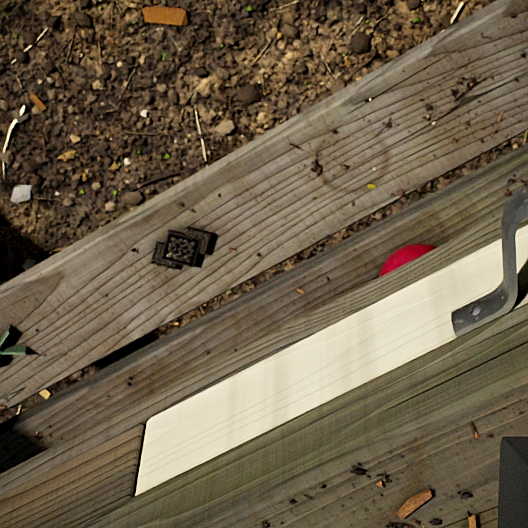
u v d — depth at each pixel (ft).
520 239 1.690
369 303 1.801
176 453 1.777
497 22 2.986
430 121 3.121
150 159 4.166
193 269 3.359
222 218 3.278
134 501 1.559
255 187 3.229
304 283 3.372
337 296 3.390
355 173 3.200
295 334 1.849
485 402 1.337
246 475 1.466
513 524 0.351
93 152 4.161
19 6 3.908
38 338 3.487
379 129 3.136
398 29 3.906
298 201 3.246
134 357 3.545
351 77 3.997
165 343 3.502
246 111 4.068
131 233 3.308
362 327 1.748
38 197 4.248
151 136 4.124
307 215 3.266
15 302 3.429
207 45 3.954
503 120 3.115
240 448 1.514
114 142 4.140
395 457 1.377
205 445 1.750
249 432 1.712
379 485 1.391
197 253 3.307
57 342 3.492
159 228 3.298
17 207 4.267
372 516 1.421
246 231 3.295
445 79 3.064
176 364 3.519
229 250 3.326
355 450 1.386
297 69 3.978
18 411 4.703
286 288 3.382
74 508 1.835
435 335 1.636
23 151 4.160
